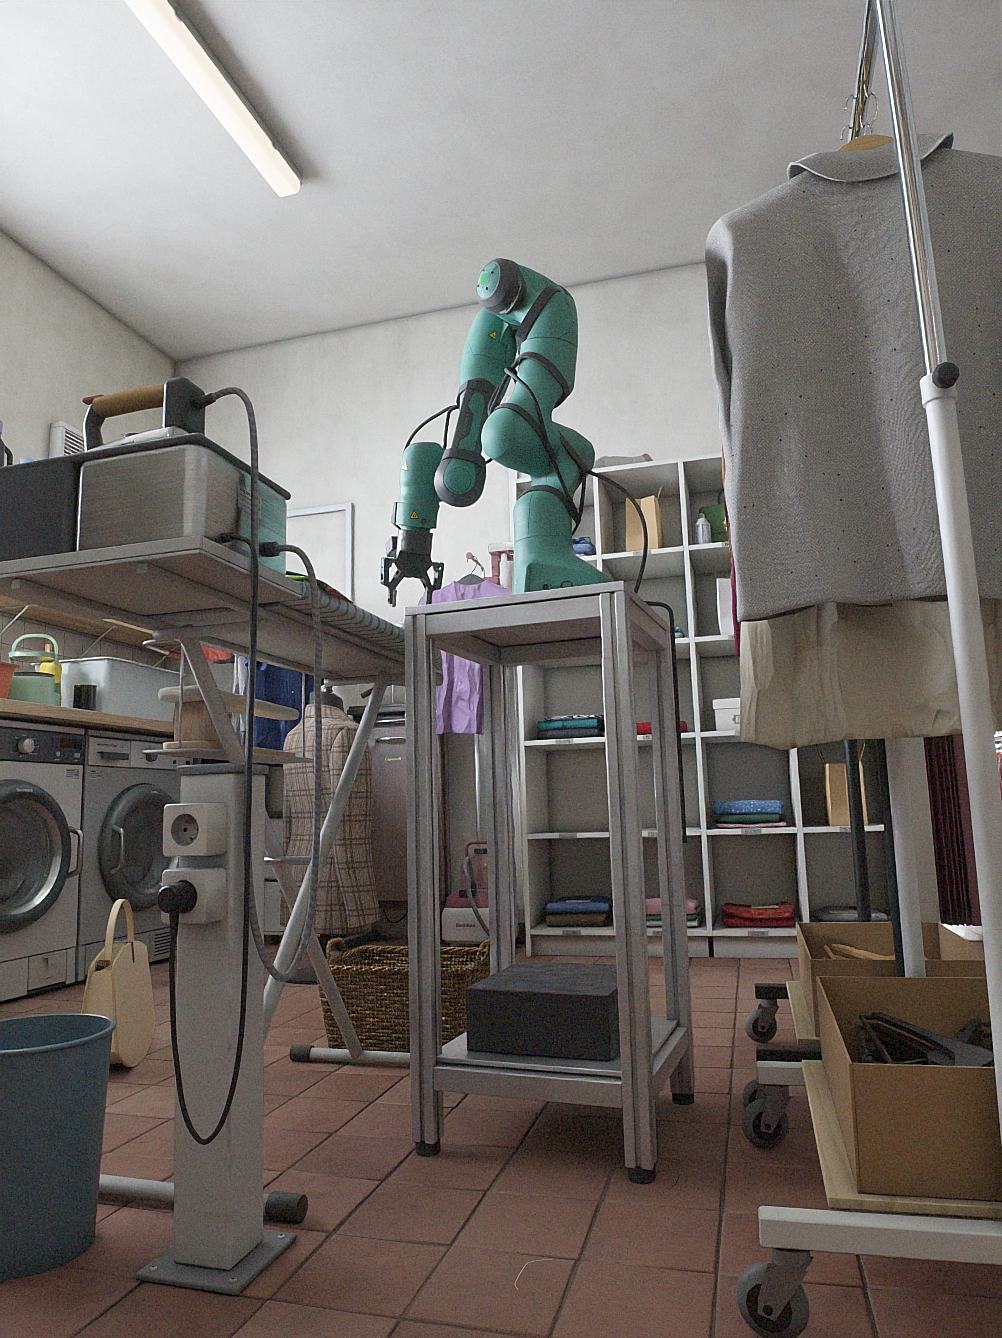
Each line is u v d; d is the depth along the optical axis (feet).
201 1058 3.460
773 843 11.040
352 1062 6.236
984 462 3.767
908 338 3.776
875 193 3.932
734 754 11.324
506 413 5.168
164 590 4.029
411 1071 4.564
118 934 9.906
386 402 13.595
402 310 13.531
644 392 12.472
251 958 3.628
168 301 13.056
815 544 3.766
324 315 13.595
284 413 14.080
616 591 4.510
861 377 3.881
